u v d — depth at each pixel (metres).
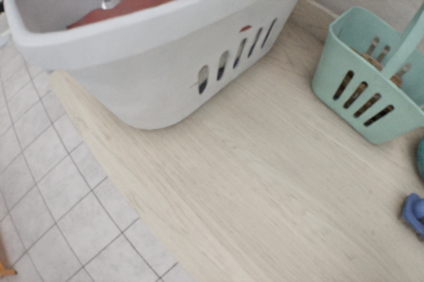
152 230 0.237
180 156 0.274
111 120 0.294
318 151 0.280
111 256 0.993
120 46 0.107
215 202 0.252
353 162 0.275
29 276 0.888
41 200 1.087
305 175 0.267
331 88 0.277
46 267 0.929
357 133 0.293
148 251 1.015
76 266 0.953
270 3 0.207
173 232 0.237
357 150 0.282
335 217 0.244
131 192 0.254
